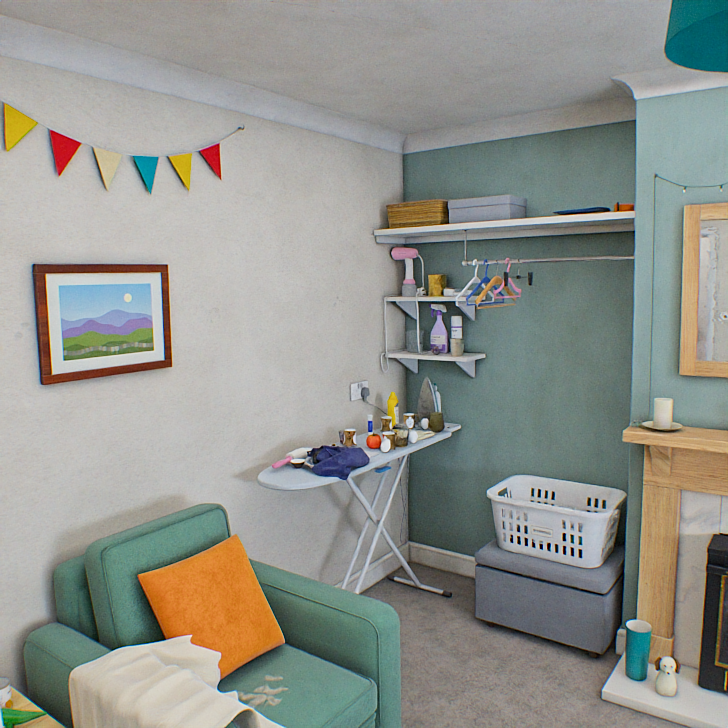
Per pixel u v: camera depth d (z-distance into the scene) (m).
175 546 2.128
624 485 3.118
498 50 2.235
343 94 2.739
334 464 2.662
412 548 3.887
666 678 2.462
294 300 2.992
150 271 2.326
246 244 2.734
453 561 3.726
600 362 3.121
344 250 3.266
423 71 2.455
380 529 3.136
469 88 2.686
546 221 2.895
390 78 2.534
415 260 3.665
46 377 2.045
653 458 2.588
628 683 2.565
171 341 2.455
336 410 3.286
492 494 3.047
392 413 3.431
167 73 2.324
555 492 3.235
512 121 3.196
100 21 1.885
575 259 2.844
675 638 2.680
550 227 3.127
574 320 3.173
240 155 2.677
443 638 3.040
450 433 3.362
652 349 2.644
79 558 2.107
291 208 2.940
